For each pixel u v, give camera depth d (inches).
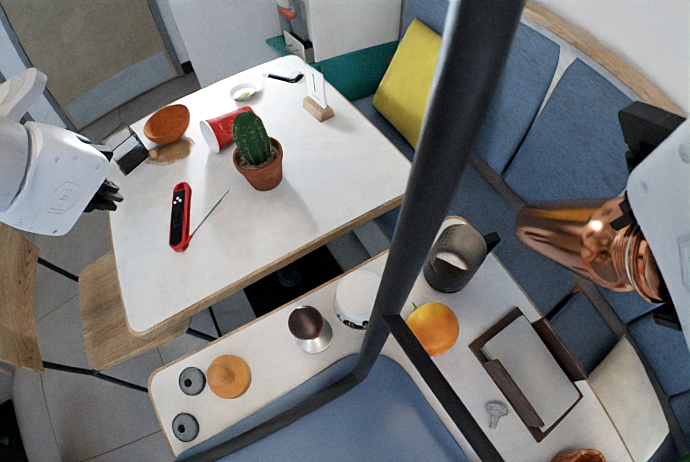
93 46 58.52
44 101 59.09
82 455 33.98
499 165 34.92
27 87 5.30
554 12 21.04
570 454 11.95
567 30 18.89
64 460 32.64
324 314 18.06
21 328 19.43
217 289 18.86
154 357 43.82
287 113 26.78
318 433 14.43
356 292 15.67
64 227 9.42
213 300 18.99
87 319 28.88
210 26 40.05
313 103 25.94
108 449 35.45
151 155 24.17
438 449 13.83
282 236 20.63
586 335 26.91
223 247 20.31
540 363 15.41
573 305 28.65
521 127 29.61
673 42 12.41
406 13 35.04
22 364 17.03
